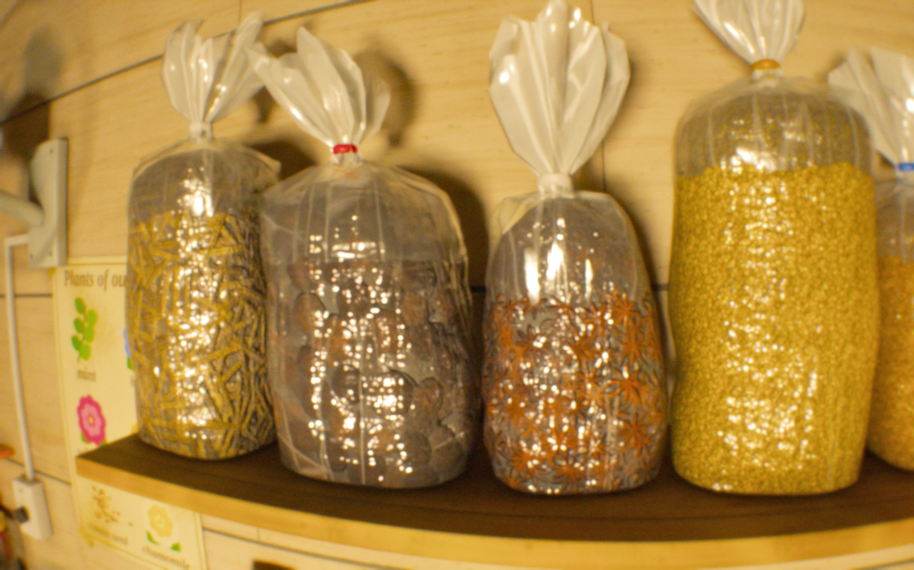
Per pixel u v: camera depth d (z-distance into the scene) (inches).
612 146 20.91
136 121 27.96
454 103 22.67
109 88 28.61
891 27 16.53
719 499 13.56
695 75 19.68
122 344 28.98
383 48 23.43
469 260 22.90
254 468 17.92
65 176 29.76
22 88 31.69
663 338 20.77
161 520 29.08
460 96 22.58
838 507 11.48
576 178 21.42
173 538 28.90
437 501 15.38
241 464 18.24
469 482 16.68
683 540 11.75
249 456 19.08
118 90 28.37
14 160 32.16
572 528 13.18
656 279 20.73
